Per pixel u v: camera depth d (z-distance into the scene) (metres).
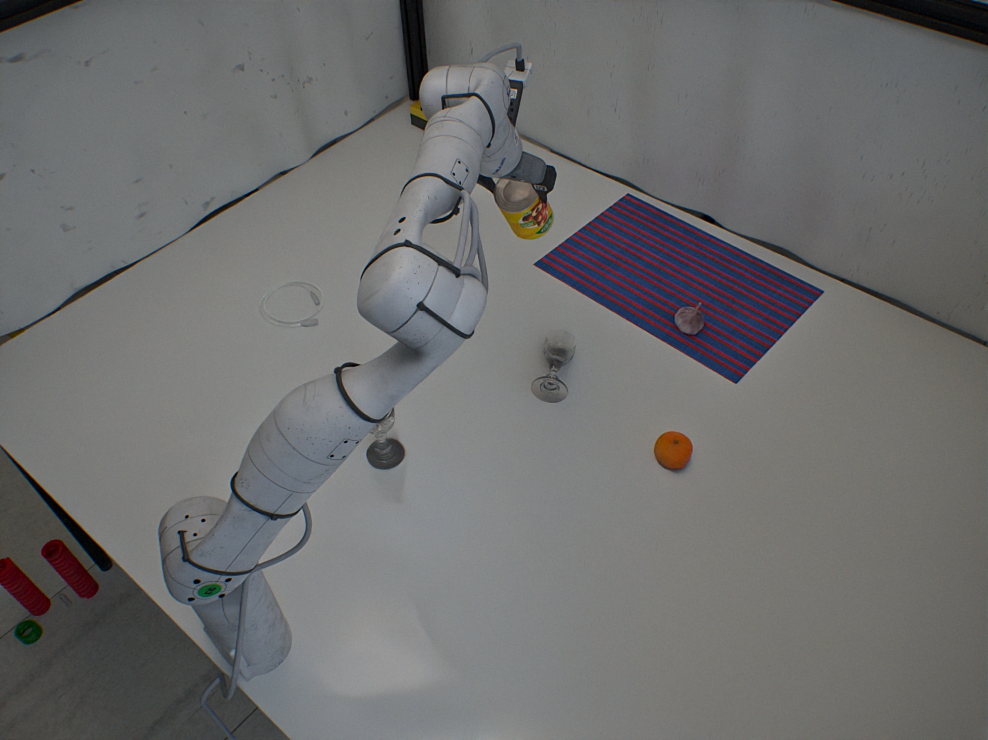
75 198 1.545
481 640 1.156
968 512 1.281
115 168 1.571
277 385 1.478
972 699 1.091
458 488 1.326
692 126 1.663
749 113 1.553
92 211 1.584
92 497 1.325
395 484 1.333
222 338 1.559
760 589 1.201
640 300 1.607
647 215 1.784
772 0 1.397
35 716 1.800
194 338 1.560
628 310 1.589
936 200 1.429
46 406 1.454
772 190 1.635
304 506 0.931
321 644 1.156
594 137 1.849
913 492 1.307
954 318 1.535
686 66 1.585
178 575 0.882
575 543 1.256
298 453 0.809
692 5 1.501
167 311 1.611
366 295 0.733
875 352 1.509
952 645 1.140
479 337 1.550
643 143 1.768
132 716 1.797
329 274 1.676
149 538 1.273
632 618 1.174
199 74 1.619
